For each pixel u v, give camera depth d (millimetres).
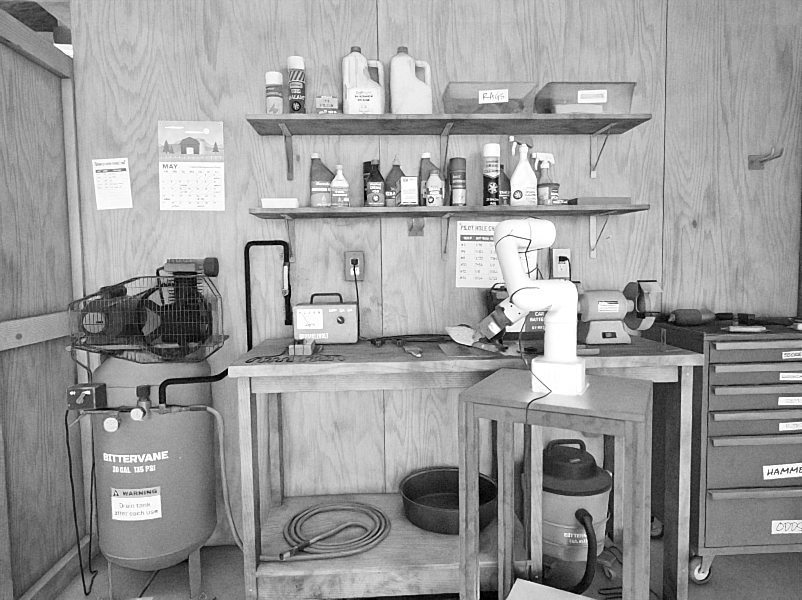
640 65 2232
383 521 2000
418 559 1768
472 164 2223
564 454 2079
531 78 2212
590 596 1903
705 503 1913
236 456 2254
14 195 1813
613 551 2195
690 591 1923
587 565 1843
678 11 2225
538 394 1316
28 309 1876
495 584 1762
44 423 1955
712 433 1880
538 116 1975
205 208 2178
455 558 1770
